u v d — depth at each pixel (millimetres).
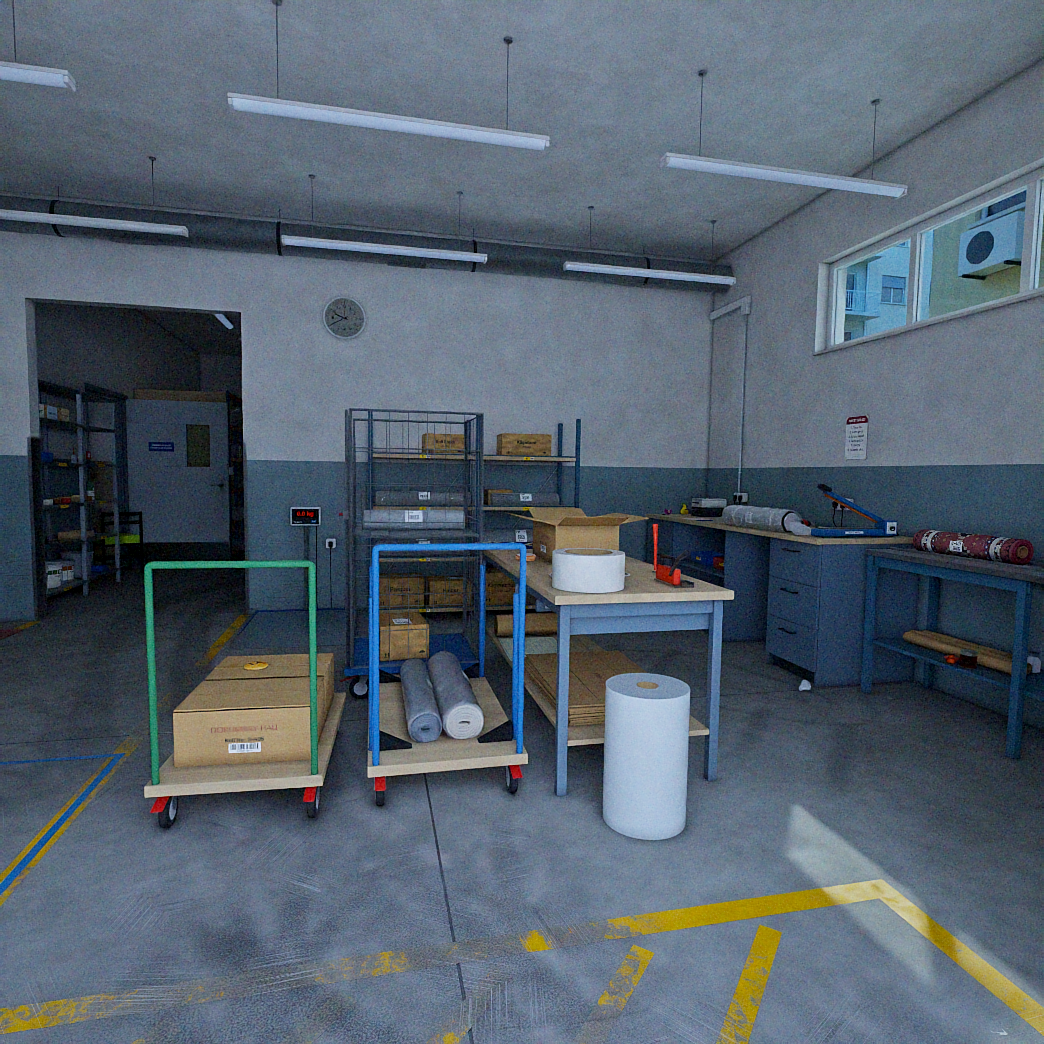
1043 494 3342
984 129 3659
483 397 6111
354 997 1575
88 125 4131
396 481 5990
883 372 4385
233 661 2966
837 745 3113
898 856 2200
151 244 5200
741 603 5054
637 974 1660
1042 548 3348
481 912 1887
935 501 3983
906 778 2778
